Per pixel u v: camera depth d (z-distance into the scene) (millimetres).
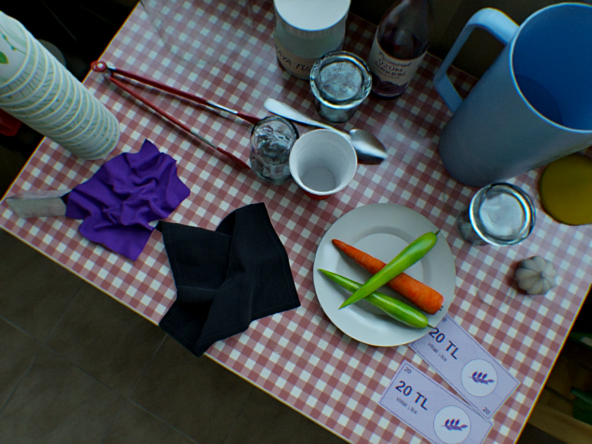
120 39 680
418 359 604
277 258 619
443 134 627
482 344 607
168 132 656
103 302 1349
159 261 627
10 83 428
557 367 1074
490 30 439
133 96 654
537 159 491
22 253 1374
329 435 1287
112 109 662
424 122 657
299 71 637
